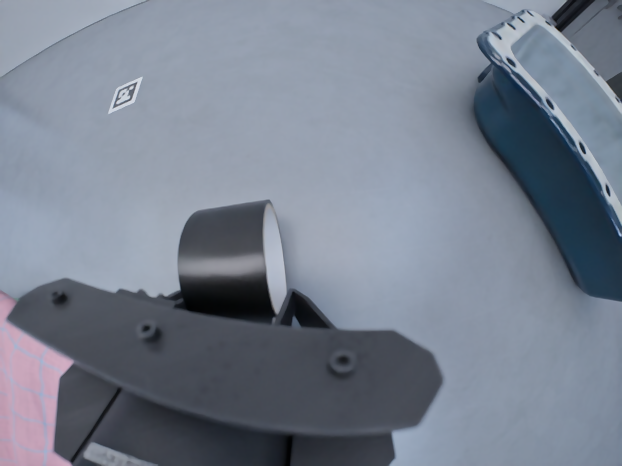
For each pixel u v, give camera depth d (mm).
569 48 95
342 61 167
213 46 170
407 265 142
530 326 135
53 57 181
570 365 128
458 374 130
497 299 139
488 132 145
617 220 68
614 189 125
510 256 145
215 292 75
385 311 137
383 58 170
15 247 133
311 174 150
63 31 178
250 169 149
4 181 145
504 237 147
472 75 174
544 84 136
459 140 158
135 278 136
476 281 141
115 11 191
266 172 149
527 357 131
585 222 100
